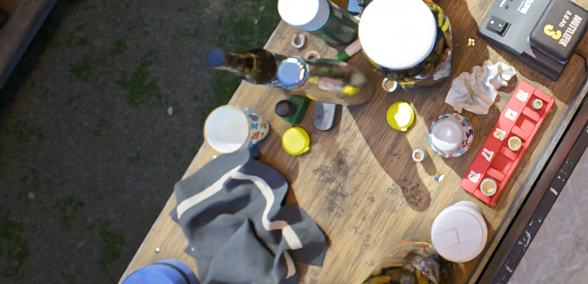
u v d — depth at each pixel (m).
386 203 0.806
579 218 0.628
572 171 0.622
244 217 0.790
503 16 0.795
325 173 0.810
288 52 0.825
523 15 0.776
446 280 0.677
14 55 1.455
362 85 0.739
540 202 0.618
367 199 0.806
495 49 0.826
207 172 0.805
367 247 0.801
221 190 0.801
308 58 0.818
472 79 0.798
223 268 0.752
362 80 0.740
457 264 0.799
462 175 0.810
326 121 0.799
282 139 0.804
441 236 0.690
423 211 0.805
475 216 0.706
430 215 0.805
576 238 0.626
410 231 0.803
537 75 0.822
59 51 1.619
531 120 0.813
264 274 0.758
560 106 0.819
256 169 0.788
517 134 0.795
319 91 0.622
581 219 0.628
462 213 0.699
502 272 0.610
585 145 0.623
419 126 0.816
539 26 0.713
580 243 0.625
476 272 0.747
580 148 0.622
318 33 0.700
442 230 0.692
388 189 0.808
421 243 0.739
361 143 0.813
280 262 0.752
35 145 1.596
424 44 0.596
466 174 0.790
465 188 0.788
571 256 0.624
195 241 0.766
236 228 0.787
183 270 0.781
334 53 0.825
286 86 0.561
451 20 0.829
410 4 0.600
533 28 0.719
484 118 0.817
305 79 0.564
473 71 0.789
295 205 0.798
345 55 0.806
